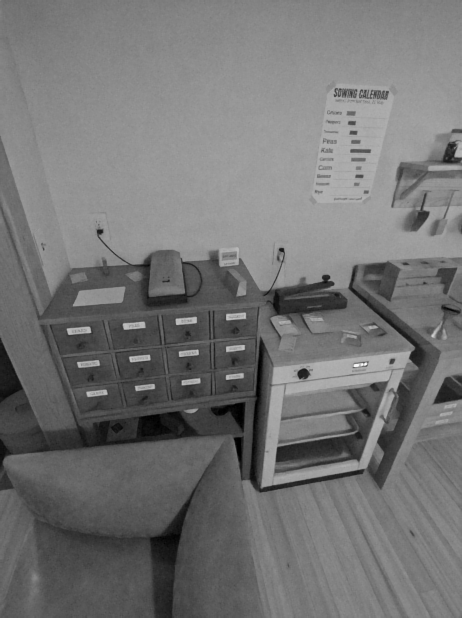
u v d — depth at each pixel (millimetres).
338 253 1508
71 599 804
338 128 1226
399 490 1547
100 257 1311
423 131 1292
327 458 1586
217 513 793
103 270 1267
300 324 1291
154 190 1219
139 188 1205
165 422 1412
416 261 1370
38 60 971
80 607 789
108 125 1087
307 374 1107
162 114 1100
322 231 1435
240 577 670
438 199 1439
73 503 888
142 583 839
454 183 1414
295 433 1513
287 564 1281
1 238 840
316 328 1243
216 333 1096
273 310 1389
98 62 999
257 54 1064
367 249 1526
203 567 716
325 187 1334
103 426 1427
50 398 1135
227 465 893
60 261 1201
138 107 1077
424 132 1295
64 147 1096
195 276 1222
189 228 1317
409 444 1374
